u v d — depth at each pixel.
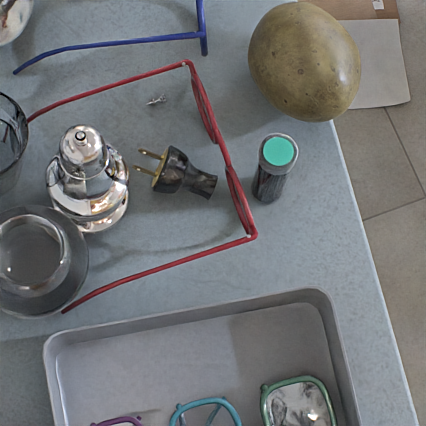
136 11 0.816
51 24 0.809
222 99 0.800
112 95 0.796
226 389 0.738
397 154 1.719
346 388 0.724
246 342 0.747
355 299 0.763
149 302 0.754
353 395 0.714
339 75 0.736
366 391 0.746
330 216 0.779
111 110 0.792
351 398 0.717
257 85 0.772
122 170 0.729
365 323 0.759
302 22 0.744
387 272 1.664
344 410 0.732
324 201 0.782
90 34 0.808
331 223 0.778
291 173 0.787
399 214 1.691
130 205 0.773
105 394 0.732
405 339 1.637
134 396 0.733
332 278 0.767
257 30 0.769
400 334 1.638
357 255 0.772
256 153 0.789
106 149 0.682
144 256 0.763
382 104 1.739
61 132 0.786
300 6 0.761
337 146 0.795
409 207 1.696
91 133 0.667
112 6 0.816
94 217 0.733
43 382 0.735
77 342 0.737
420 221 1.690
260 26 0.767
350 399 0.719
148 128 0.790
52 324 0.746
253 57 0.764
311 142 0.794
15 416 0.727
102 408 0.729
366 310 0.762
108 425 0.711
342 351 0.723
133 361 0.739
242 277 0.763
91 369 0.736
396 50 1.769
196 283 0.760
